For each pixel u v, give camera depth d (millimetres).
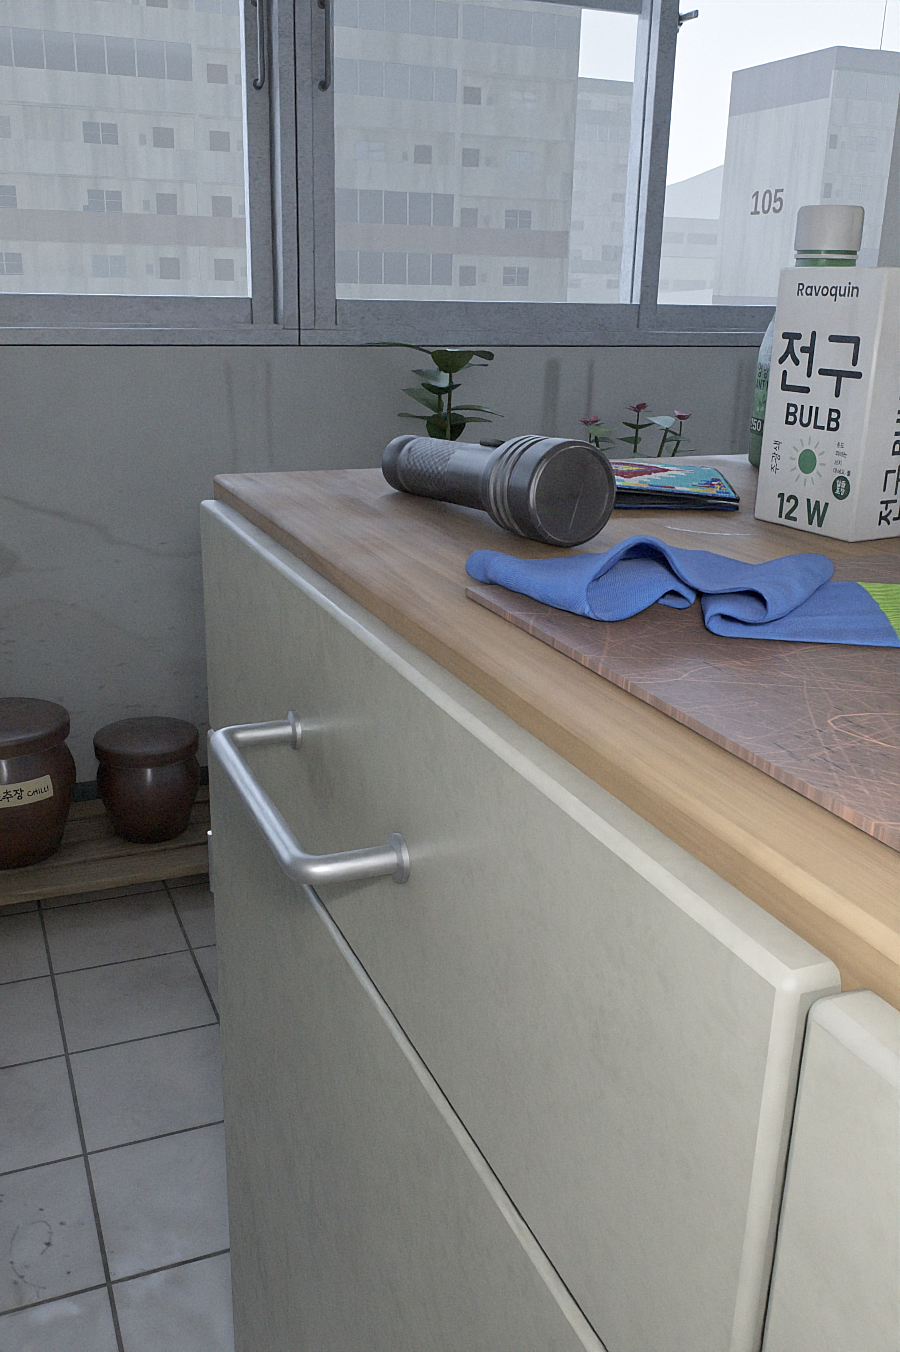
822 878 222
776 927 227
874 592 412
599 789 287
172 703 2143
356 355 2078
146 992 1676
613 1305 285
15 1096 1458
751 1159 225
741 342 2380
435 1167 398
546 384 2233
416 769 375
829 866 227
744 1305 234
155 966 1740
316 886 505
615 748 285
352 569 458
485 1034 344
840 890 218
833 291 512
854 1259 200
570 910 285
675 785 263
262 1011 639
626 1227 275
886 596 407
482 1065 348
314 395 2072
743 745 277
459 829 346
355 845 445
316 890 506
